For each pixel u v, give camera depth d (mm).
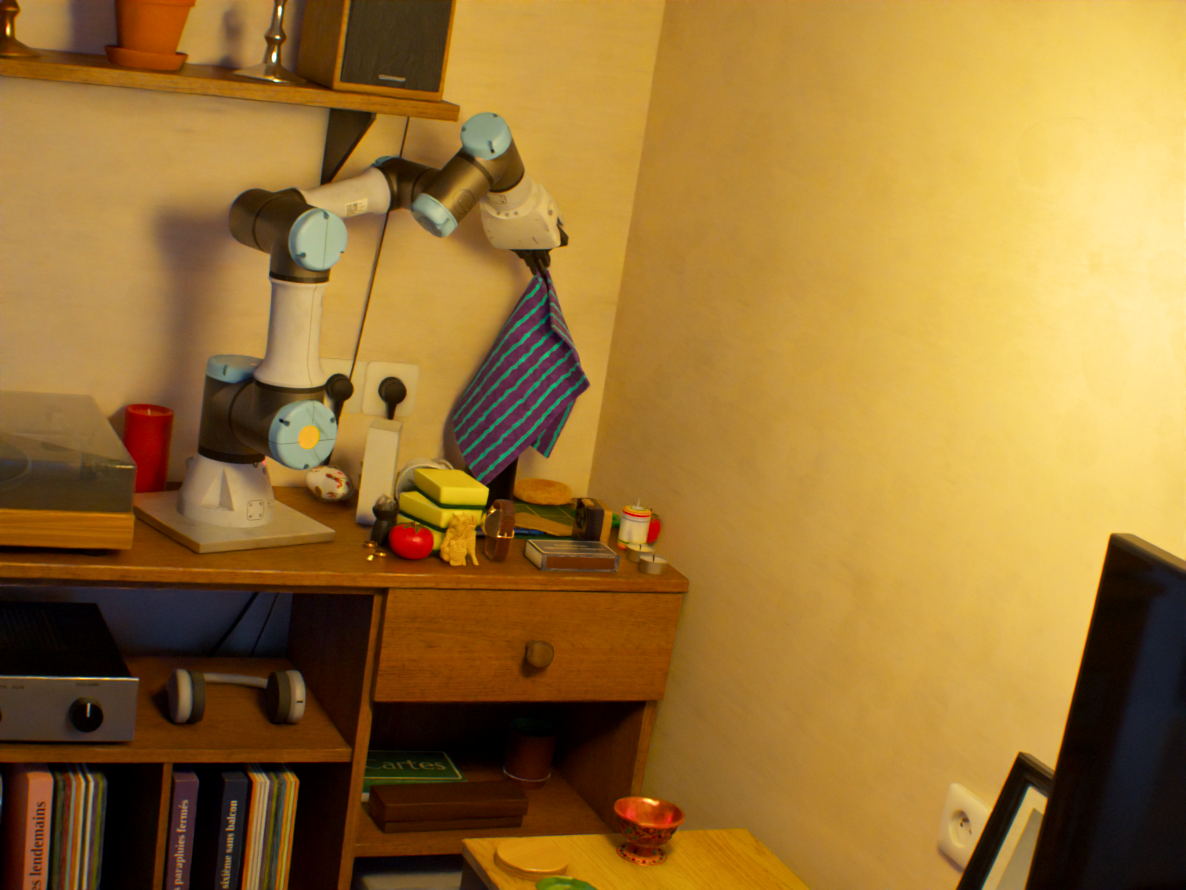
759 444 2597
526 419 2806
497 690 2629
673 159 2861
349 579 2496
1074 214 2011
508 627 2609
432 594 2553
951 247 2214
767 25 2621
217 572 2426
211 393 2536
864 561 2353
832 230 2452
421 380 2926
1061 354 2024
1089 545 1968
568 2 2850
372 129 2792
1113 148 1955
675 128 2859
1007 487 2100
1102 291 1966
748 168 2655
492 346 2830
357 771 2605
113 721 2468
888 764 2282
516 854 2267
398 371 2898
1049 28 2057
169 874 2557
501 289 2935
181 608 2880
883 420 2329
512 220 2651
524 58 2848
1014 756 2063
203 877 2642
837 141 2448
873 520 2339
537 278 2785
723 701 2653
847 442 2400
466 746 3049
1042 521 2041
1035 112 2077
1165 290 1876
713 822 2661
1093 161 1985
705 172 2768
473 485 2635
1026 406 2076
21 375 2695
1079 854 1634
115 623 2846
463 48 2809
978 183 2170
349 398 2881
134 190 2685
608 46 2892
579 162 2926
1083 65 2003
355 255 2834
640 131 2950
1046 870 1674
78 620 2636
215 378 2528
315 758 2588
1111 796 1601
